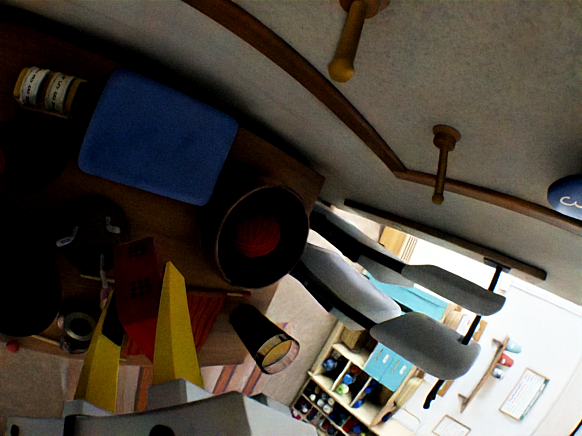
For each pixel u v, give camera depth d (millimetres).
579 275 228
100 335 91
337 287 682
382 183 420
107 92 180
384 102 146
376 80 126
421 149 184
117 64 223
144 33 175
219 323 445
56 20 141
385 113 159
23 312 194
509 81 68
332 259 966
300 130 338
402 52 92
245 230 331
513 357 1323
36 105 152
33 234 197
